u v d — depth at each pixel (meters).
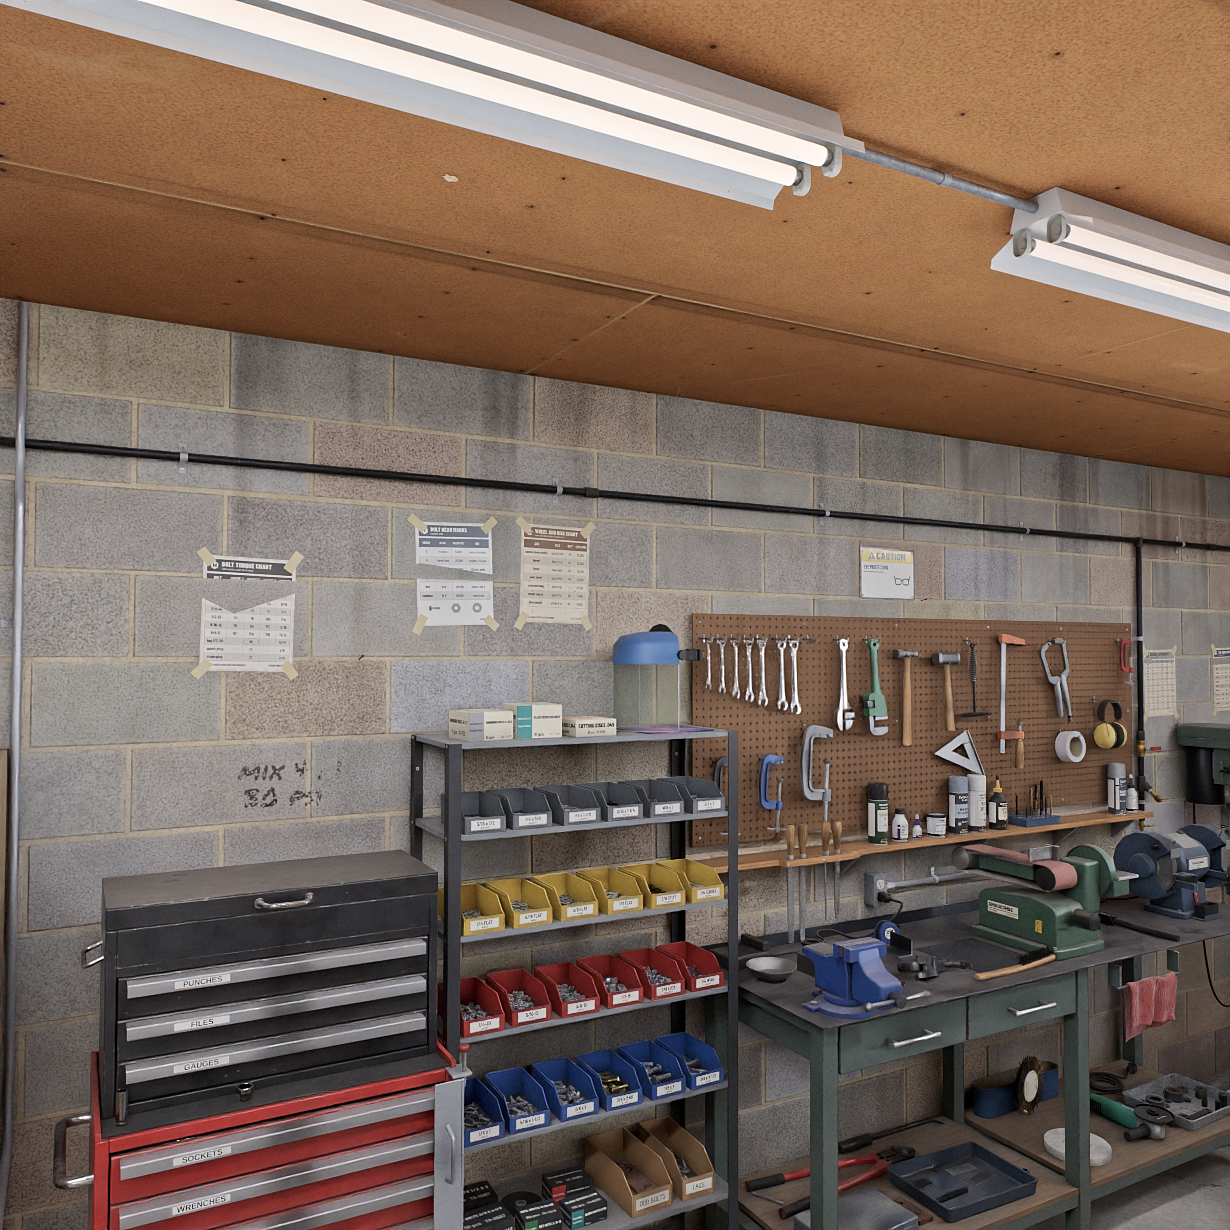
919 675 3.482
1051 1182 3.041
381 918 2.149
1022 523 3.792
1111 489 4.058
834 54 1.287
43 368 2.237
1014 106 1.409
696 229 1.826
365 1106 2.036
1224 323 2.120
